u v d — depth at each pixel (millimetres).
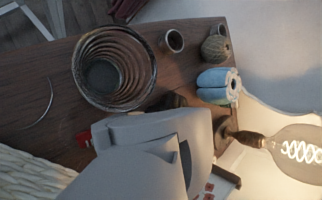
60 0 311
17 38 776
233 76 264
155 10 890
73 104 178
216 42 274
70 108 176
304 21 368
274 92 532
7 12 650
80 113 184
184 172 115
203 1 609
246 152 382
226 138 357
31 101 150
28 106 148
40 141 157
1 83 131
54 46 163
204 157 122
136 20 1109
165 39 228
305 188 233
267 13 438
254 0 451
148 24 242
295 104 482
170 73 271
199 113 117
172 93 246
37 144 155
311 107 440
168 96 242
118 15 961
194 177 110
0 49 729
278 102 533
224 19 384
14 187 95
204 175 122
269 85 538
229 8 535
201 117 120
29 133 150
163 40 234
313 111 269
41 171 137
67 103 174
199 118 117
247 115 410
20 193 92
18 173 112
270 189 261
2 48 735
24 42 801
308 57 396
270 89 541
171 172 64
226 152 404
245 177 311
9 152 128
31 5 799
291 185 250
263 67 530
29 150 150
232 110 424
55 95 165
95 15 1052
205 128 126
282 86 498
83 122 187
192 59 304
